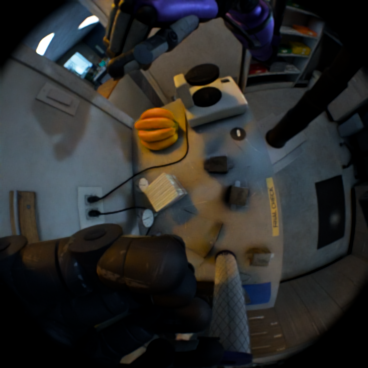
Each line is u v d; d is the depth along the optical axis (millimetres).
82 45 2015
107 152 293
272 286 173
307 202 722
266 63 265
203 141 300
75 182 188
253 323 323
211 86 254
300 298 312
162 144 315
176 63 736
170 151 338
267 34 93
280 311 313
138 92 1187
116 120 342
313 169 717
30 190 91
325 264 450
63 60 1556
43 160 120
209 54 643
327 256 469
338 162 555
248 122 255
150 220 252
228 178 265
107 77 3071
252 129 250
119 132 354
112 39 65
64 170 165
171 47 92
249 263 208
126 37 65
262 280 190
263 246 210
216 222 264
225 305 91
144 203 356
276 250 194
